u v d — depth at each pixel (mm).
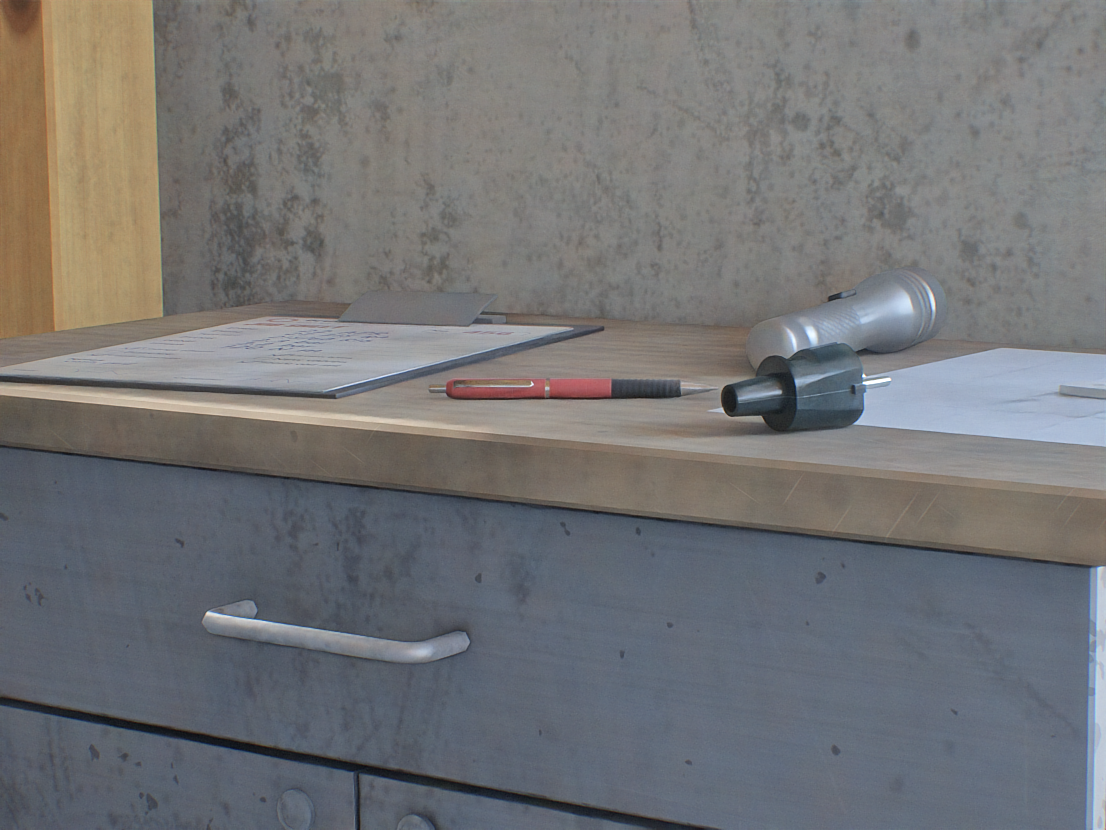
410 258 1787
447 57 1749
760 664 1139
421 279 1784
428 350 1474
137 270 1758
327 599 1276
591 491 1160
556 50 1698
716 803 1161
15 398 1361
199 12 1868
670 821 1178
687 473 1130
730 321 1649
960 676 1084
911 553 1090
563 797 1209
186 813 1348
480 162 1744
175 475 1323
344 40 1796
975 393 1300
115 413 1321
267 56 1837
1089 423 1196
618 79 1674
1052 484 1039
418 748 1255
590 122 1690
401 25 1767
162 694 1347
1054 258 1519
